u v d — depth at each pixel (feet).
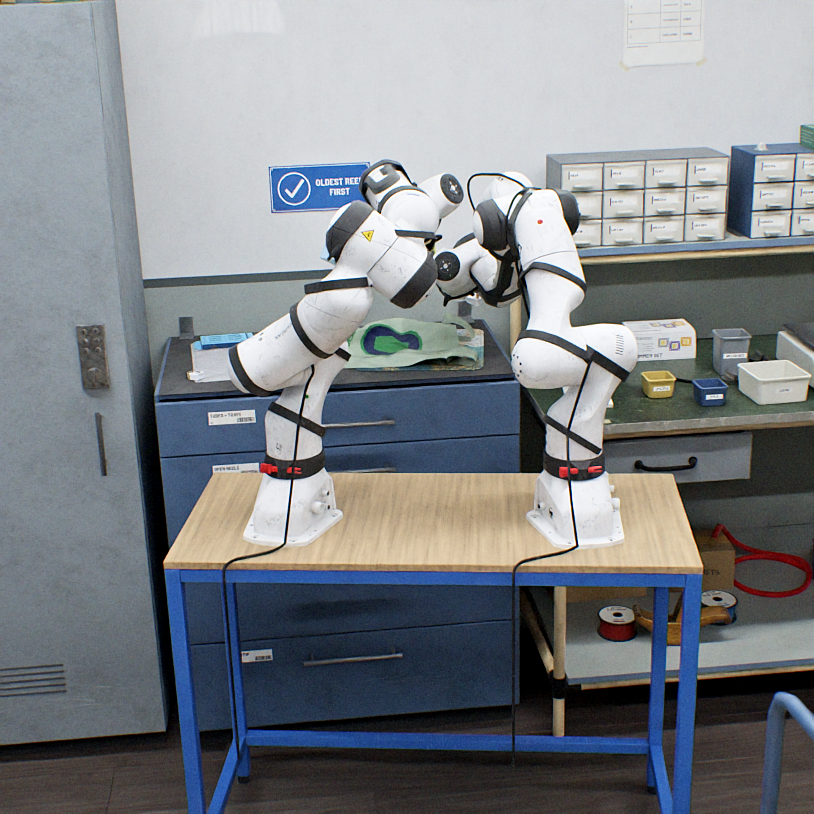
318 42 10.188
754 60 10.606
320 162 10.499
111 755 10.325
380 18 10.179
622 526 8.053
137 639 9.969
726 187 10.255
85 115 8.647
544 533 7.936
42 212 8.826
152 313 10.760
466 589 10.026
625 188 10.177
